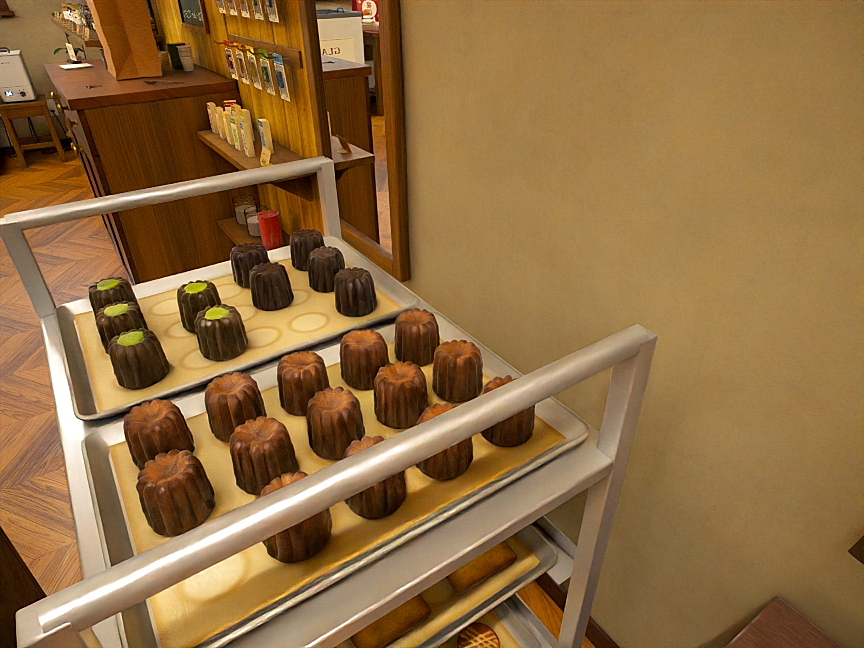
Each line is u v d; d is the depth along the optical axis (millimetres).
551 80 796
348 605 400
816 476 653
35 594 952
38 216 689
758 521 739
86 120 1732
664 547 904
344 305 711
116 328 632
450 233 1138
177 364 640
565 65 767
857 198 532
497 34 855
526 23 801
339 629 387
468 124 981
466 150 1009
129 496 480
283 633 384
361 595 406
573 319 914
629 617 1042
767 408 677
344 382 608
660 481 865
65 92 1781
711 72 608
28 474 1580
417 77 1064
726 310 682
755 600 784
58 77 2036
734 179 624
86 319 724
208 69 2227
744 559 778
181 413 510
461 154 1025
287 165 838
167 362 621
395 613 576
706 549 830
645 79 675
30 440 1694
